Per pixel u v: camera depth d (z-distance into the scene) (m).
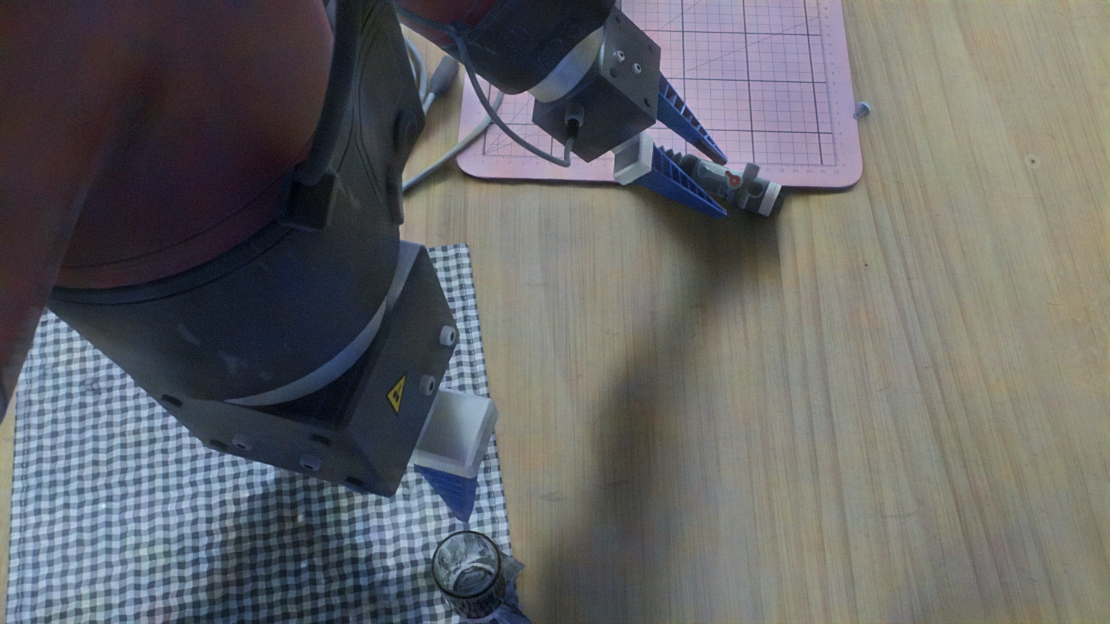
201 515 0.572
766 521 0.571
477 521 0.570
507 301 0.641
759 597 0.551
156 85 0.134
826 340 0.628
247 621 0.543
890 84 0.730
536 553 0.562
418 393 0.284
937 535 0.568
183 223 0.164
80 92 0.106
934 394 0.610
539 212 0.675
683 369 0.618
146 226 0.160
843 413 0.604
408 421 0.282
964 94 0.725
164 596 0.550
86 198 0.143
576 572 0.557
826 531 0.569
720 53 0.741
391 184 0.231
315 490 0.579
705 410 0.605
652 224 0.670
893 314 0.637
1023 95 0.725
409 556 0.561
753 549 0.564
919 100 0.722
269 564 0.558
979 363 0.620
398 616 0.545
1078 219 0.672
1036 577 0.556
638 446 0.594
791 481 0.583
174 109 0.142
